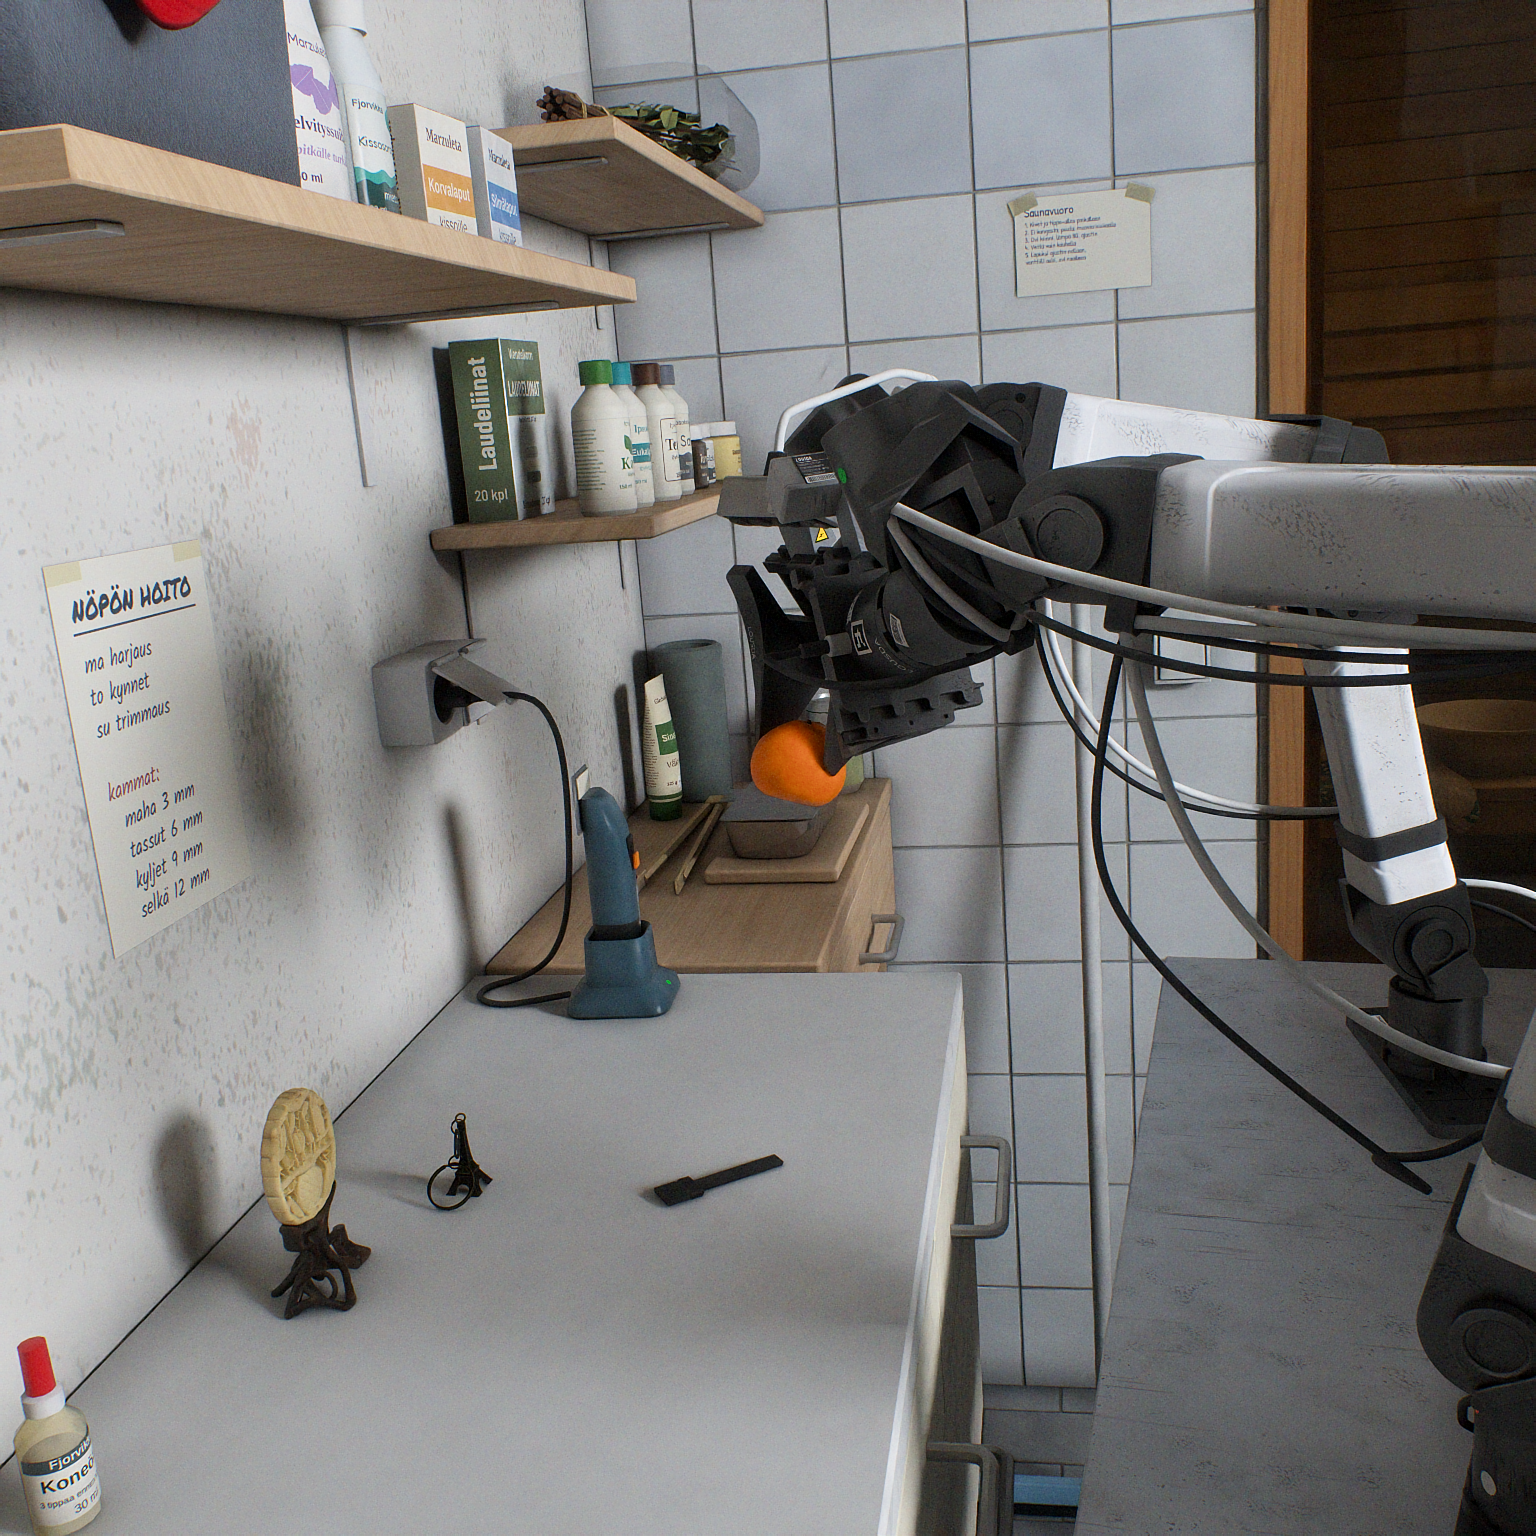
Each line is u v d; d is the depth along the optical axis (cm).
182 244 64.1
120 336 83.7
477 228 105.6
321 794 104.9
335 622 107.8
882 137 171.1
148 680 85.1
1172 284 169.6
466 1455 69.5
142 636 84.7
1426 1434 73.1
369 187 88.7
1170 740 181.7
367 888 111.4
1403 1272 86.3
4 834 73.1
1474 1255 61.5
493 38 143.5
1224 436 96.6
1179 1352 80.7
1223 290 168.8
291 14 78.1
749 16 170.5
